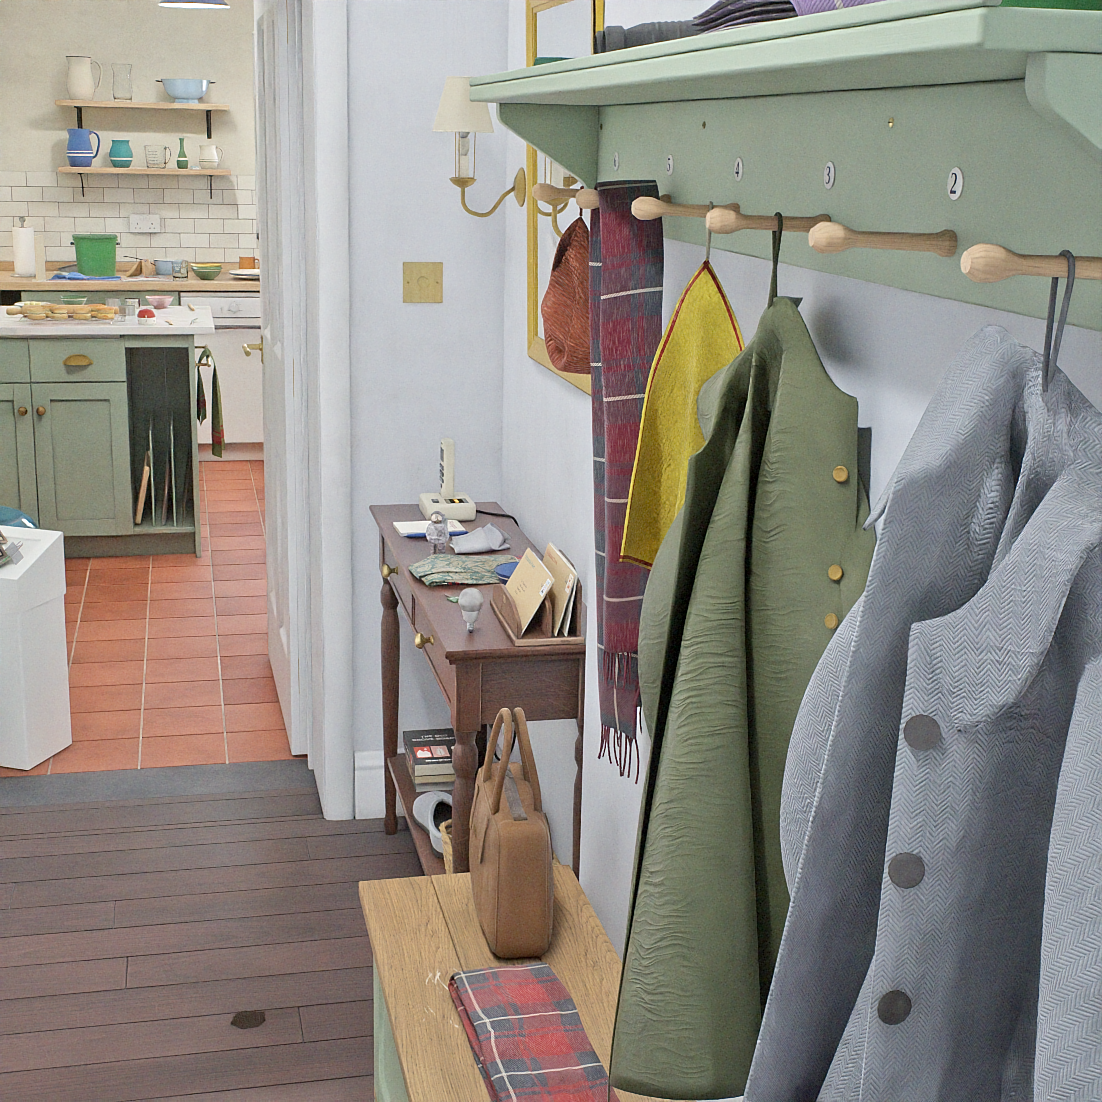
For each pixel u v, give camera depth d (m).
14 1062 2.852
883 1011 1.079
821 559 1.501
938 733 1.067
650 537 1.900
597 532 2.149
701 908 1.521
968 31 0.854
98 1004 3.047
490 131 3.361
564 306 2.248
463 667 2.658
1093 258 1.027
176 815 3.899
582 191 1.986
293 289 3.970
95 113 8.088
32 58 7.960
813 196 1.559
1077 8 0.904
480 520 3.534
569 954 2.365
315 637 3.974
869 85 1.367
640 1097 2.014
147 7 8.019
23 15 7.903
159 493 6.688
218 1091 2.781
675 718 1.556
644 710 1.826
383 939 2.396
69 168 7.890
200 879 3.567
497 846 2.304
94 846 3.720
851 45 1.002
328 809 3.886
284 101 3.854
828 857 1.142
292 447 4.067
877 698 1.116
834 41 1.028
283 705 4.518
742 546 1.537
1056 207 1.128
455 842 2.745
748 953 1.529
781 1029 1.168
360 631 3.804
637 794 2.334
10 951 3.236
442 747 3.637
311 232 3.668
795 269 1.665
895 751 1.142
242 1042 2.931
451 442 3.538
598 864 2.578
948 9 0.878
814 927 1.158
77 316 5.987
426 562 3.087
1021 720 1.078
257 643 5.231
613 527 2.042
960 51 0.873
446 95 3.343
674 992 1.521
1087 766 0.971
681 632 1.659
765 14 1.296
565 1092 1.954
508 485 3.708
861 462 1.518
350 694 3.821
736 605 1.539
